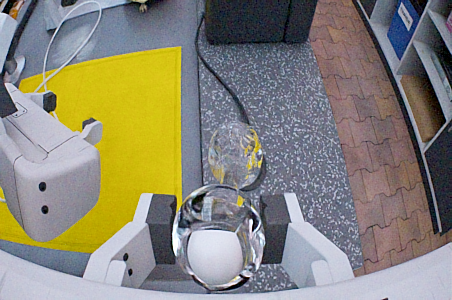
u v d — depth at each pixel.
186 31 0.486
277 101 0.408
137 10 0.518
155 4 0.525
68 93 0.424
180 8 0.517
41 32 0.508
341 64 1.668
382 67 1.696
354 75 1.634
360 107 1.522
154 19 0.503
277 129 0.387
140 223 0.089
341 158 0.370
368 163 1.360
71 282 0.057
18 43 0.500
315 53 1.694
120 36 0.483
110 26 0.498
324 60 1.671
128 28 0.493
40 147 0.163
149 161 0.374
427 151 1.214
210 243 0.080
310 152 0.373
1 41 0.127
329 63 1.663
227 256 0.080
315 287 0.060
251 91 0.414
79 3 0.540
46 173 0.138
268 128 0.387
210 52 0.447
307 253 0.083
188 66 0.449
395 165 1.357
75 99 0.418
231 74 0.427
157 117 0.404
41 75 0.446
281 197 0.102
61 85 0.433
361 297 0.053
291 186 0.351
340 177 0.357
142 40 0.477
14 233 0.310
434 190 1.141
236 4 0.388
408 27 1.384
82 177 0.168
